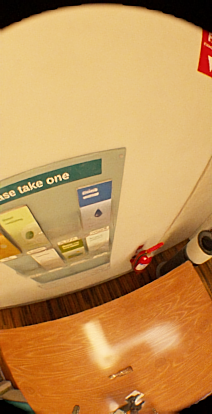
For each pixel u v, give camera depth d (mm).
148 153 392
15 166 278
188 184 622
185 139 389
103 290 1687
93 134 294
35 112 210
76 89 203
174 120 321
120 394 491
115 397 474
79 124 264
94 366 647
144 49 156
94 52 150
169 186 573
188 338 721
